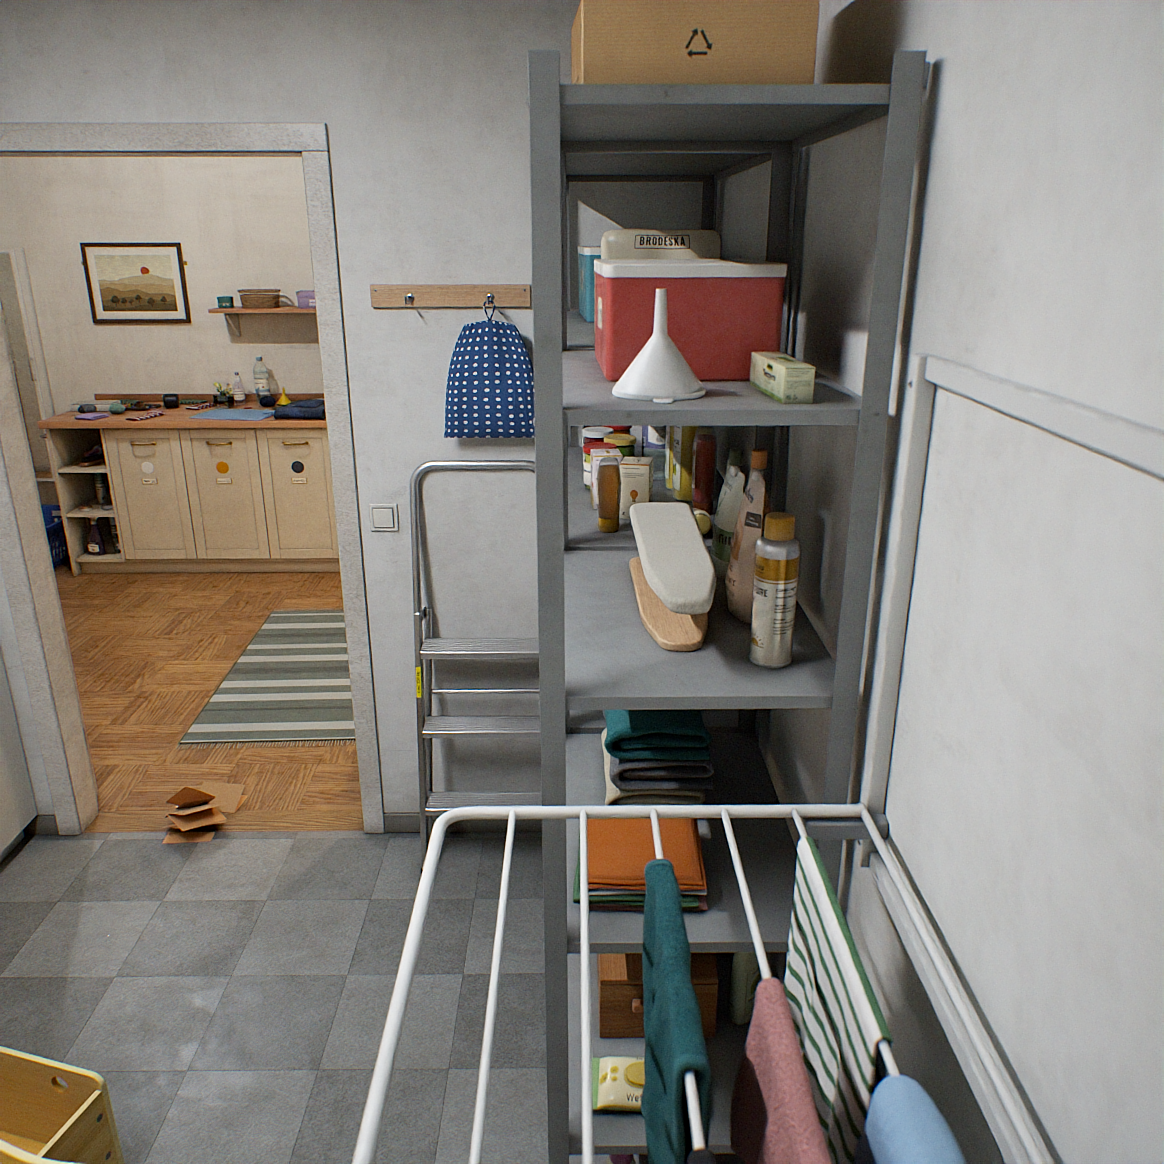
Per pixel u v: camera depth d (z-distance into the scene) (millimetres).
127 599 5053
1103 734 676
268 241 5418
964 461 916
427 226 2474
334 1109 2103
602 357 1345
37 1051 2253
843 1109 880
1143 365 626
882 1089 769
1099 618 680
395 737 2974
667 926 930
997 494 844
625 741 1560
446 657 2723
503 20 2319
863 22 1230
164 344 5604
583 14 1063
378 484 2703
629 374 1166
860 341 1249
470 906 2739
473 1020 2341
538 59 960
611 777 1575
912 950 1026
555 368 1063
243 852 2979
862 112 1159
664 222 2476
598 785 1712
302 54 2339
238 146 2392
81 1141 1811
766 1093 823
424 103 2378
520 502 2724
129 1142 2027
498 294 2517
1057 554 739
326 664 4270
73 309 5533
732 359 1282
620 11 1059
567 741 1861
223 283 5492
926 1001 1021
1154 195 614
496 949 911
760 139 1513
